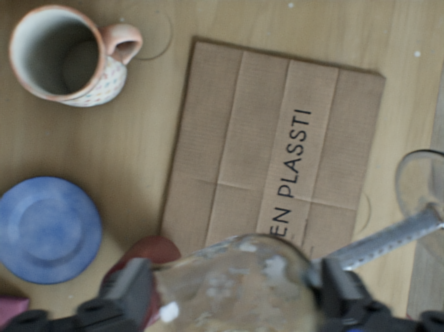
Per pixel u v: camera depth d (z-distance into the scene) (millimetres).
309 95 431
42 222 444
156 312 336
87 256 439
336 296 144
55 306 453
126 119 440
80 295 452
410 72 432
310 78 430
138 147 442
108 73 367
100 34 355
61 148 443
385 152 437
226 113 434
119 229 447
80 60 431
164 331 452
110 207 446
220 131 435
